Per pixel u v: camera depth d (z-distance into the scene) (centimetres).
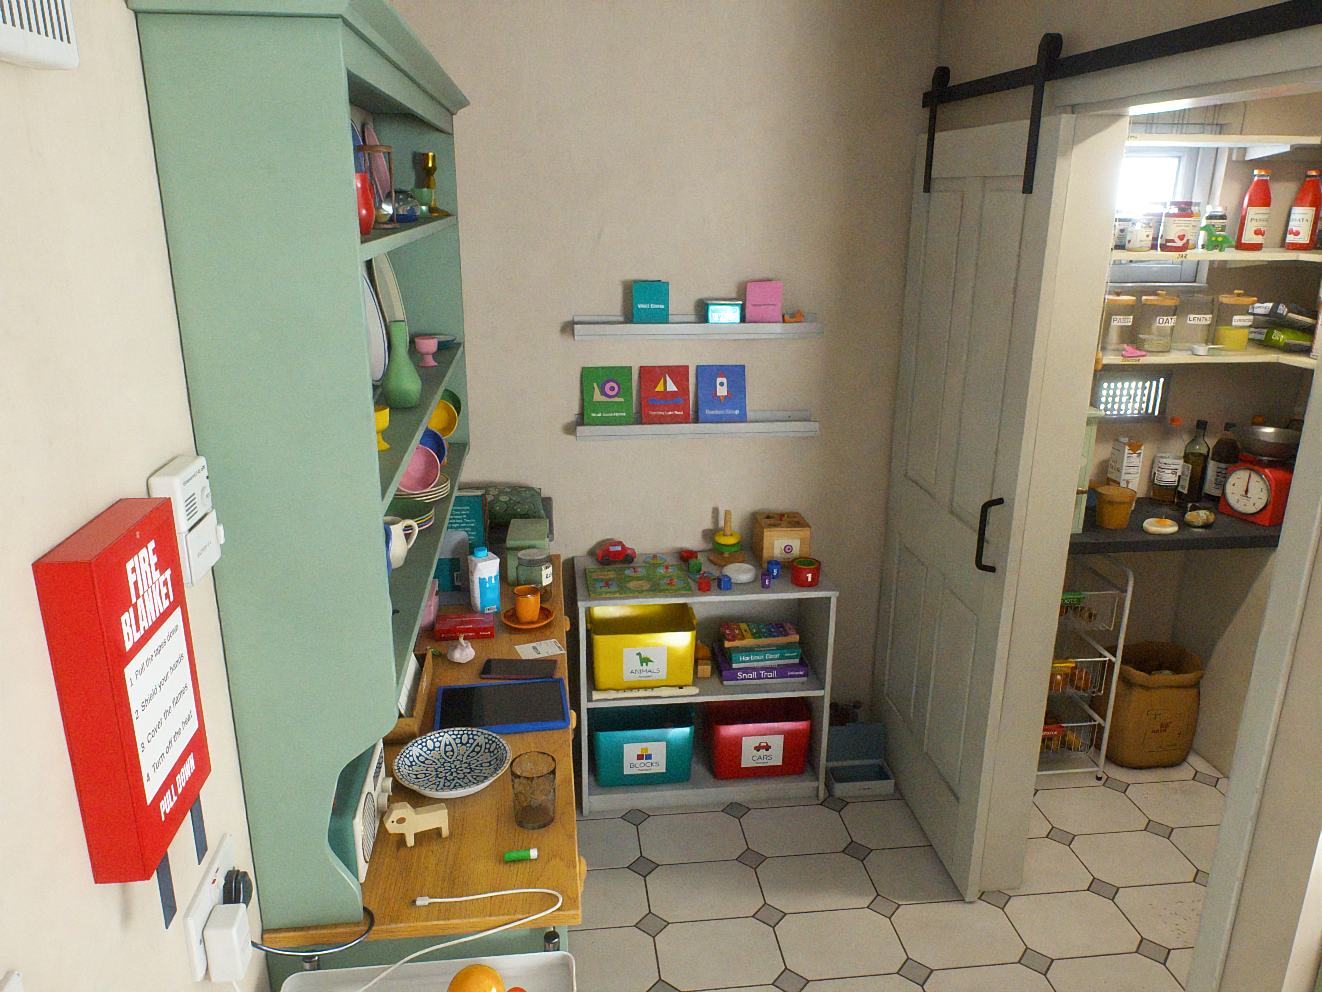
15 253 74.7
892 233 292.6
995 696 244.0
